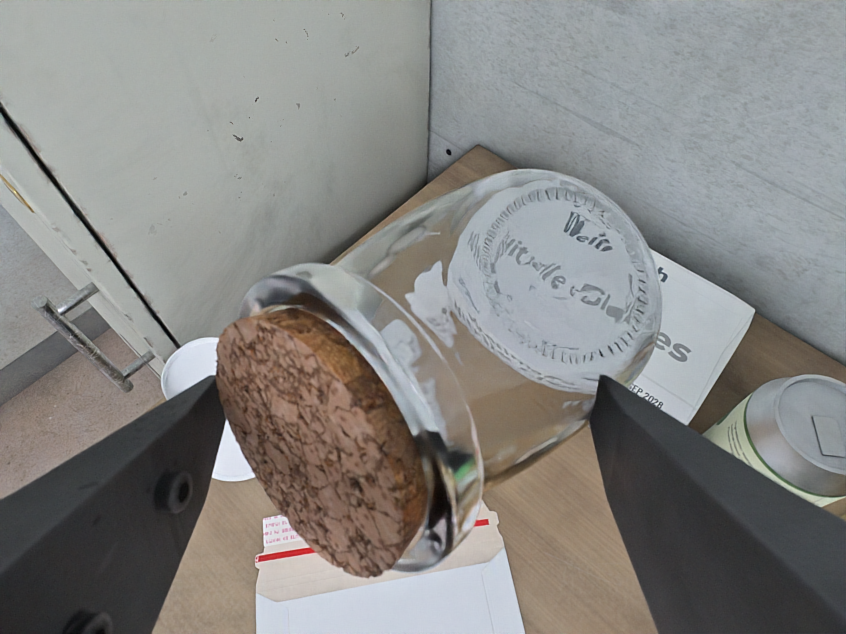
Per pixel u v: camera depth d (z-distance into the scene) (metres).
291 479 0.098
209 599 0.368
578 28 0.438
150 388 1.422
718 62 0.384
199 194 0.445
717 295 0.412
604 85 0.454
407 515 0.078
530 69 0.494
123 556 0.077
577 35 0.442
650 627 0.361
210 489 0.404
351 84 0.502
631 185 0.498
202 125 0.410
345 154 0.552
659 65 0.413
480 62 0.528
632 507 0.090
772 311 0.481
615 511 0.096
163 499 0.083
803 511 0.066
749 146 0.405
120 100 0.355
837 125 0.359
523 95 0.518
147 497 0.082
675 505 0.077
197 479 0.095
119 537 0.076
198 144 0.417
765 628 0.062
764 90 0.375
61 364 1.456
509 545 0.385
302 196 0.541
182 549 0.092
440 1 0.515
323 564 0.378
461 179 0.561
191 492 0.088
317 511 0.095
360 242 0.520
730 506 0.067
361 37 0.478
